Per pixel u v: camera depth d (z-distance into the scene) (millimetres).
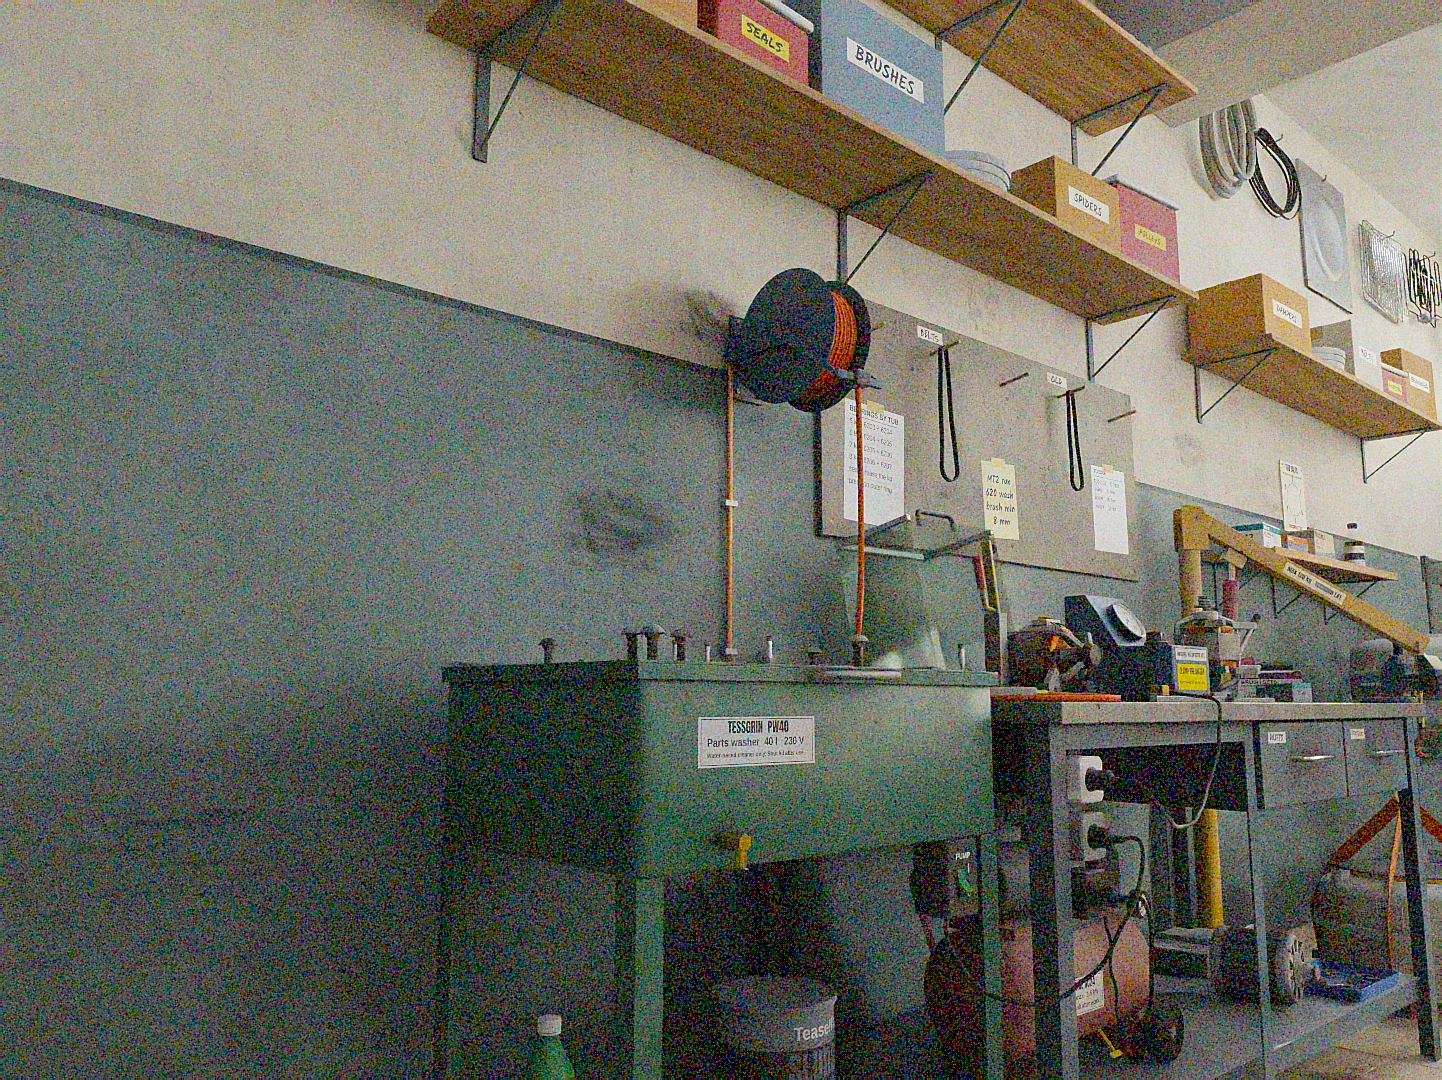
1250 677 2807
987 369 2890
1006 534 2865
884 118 2286
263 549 1615
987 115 3052
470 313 1890
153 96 1581
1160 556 3445
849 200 2520
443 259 1866
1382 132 4728
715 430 2241
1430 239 5801
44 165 1478
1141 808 3203
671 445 2159
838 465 2457
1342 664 4349
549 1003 1848
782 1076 1659
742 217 2361
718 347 2272
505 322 1935
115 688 1467
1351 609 3313
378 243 1790
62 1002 1389
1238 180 3992
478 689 1526
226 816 1542
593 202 2095
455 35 1900
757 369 2202
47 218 1473
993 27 2884
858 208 2545
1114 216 2904
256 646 1594
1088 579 3144
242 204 1649
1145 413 3480
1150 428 3492
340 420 1715
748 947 2152
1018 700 1751
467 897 1770
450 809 1552
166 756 1499
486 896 1793
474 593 1837
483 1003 1769
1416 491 5192
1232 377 3879
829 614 2408
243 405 1618
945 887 1595
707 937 2087
